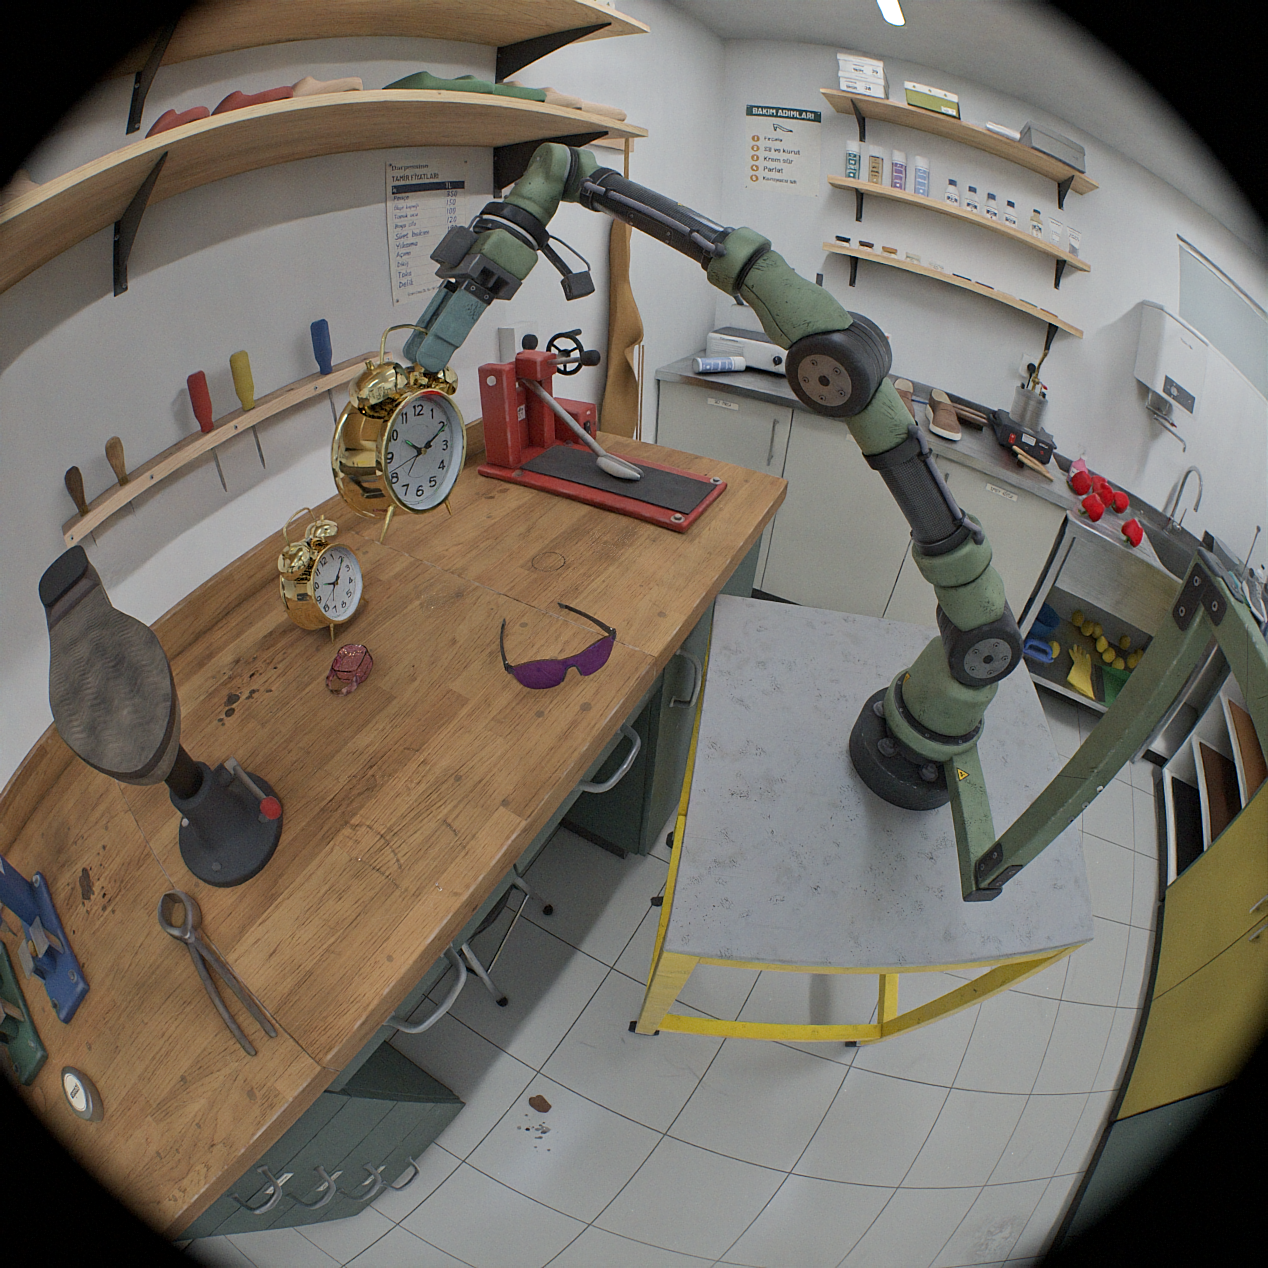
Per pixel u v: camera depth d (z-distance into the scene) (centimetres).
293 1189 29.2
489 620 74.2
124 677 24.3
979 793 49.2
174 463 53.6
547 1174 74.0
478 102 43.7
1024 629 157.7
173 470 53.9
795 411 163.3
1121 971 87.9
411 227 75.4
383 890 45.2
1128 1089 43.1
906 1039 95.7
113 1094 15.0
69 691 22.0
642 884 134.6
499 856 49.1
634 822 121.3
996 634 44.6
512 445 103.0
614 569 83.3
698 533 91.5
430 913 44.0
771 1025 88.5
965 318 150.5
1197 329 79.9
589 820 132.9
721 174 159.2
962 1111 73.7
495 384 94.9
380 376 37.0
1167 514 133.8
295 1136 31.1
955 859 52.3
